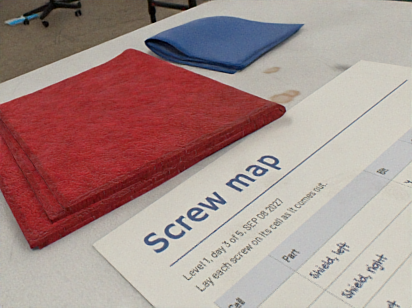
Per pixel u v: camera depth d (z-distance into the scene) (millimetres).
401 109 196
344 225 146
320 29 305
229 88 240
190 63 305
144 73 290
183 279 143
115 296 145
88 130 236
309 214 154
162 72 282
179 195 182
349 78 233
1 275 167
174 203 178
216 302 132
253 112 210
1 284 163
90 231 177
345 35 285
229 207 168
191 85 255
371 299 121
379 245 136
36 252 174
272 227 153
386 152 173
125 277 150
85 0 4097
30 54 2908
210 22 339
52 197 193
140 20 2977
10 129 263
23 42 3250
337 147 184
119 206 186
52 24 3543
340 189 162
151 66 295
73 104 274
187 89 252
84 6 3862
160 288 142
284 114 217
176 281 143
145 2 3414
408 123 186
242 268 141
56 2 3648
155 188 191
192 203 175
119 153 208
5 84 370
